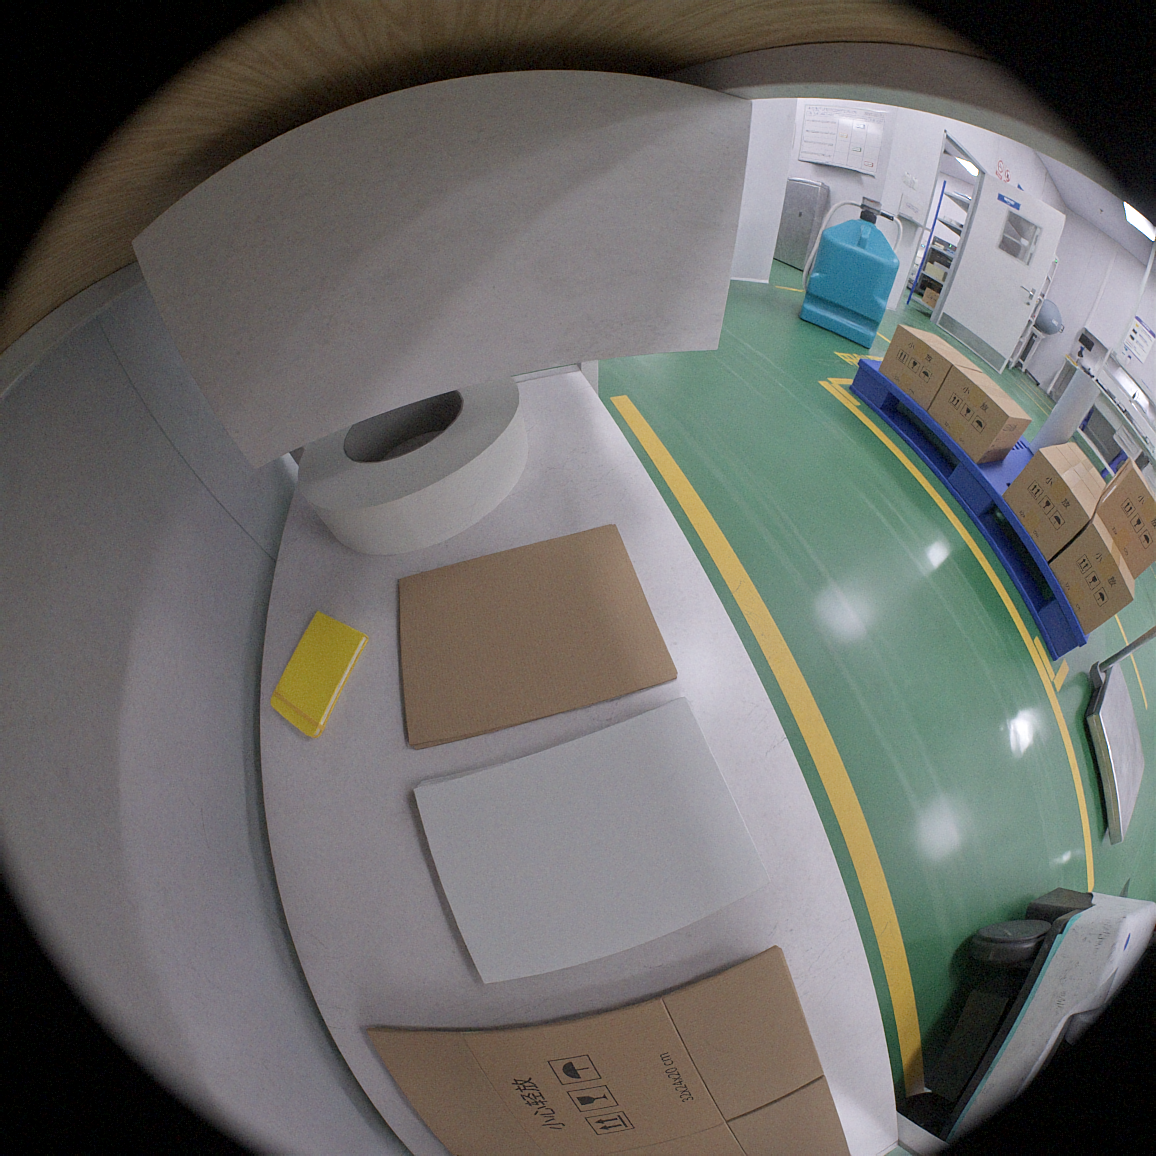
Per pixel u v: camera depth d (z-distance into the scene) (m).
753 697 0.386
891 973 0.268
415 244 0.181
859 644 0.599
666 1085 0.134
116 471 0.196
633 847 0.299
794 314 1.547
